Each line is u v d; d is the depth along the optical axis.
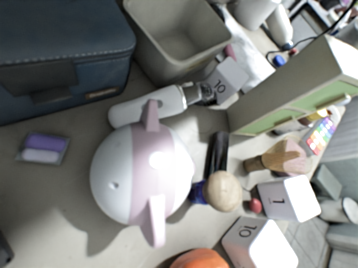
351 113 2.031
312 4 0.989
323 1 1.003
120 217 0.155
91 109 0.264
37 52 0.151
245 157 0.358
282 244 0.237
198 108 0.356
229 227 0.285
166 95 0.266
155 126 0.174
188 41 0.419
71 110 0.252
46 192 0.206
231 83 0.327
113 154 0.153
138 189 0.144
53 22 0.169
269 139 0.412
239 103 0.347
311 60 0.222
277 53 0.606
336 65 0.196
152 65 0.293
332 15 0.971
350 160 1.410
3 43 0.141
